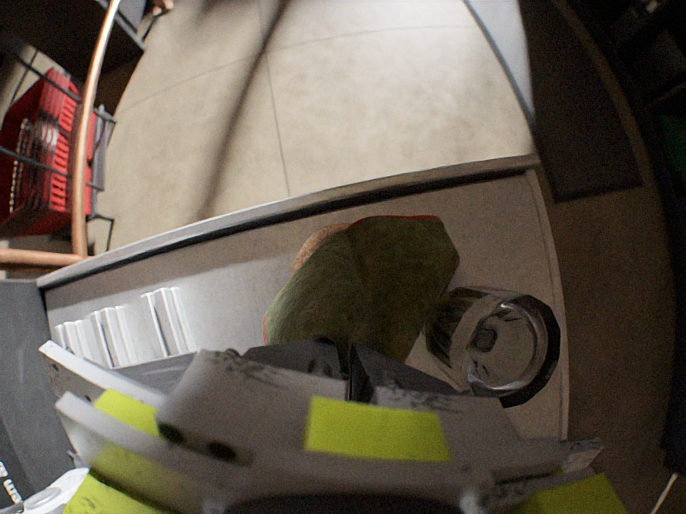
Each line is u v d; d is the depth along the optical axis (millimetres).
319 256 203
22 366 217
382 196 286
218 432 55
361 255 232
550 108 862
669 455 614
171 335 243
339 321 142
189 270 276
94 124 826
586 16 835
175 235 269
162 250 291
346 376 141
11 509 56
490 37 890
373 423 56
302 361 99
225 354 82
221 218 267
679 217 699
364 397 98
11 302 224
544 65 872
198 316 273
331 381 82
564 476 52
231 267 274
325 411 57
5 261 313
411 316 240
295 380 79
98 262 272
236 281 273
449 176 261
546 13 886
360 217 272
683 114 686
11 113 554
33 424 200
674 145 692
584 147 848
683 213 671
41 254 416
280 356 99
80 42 707
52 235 810
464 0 908
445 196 269
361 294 176
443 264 227
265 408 67
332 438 50
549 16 885
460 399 84
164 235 269
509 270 263
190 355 235
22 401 197
